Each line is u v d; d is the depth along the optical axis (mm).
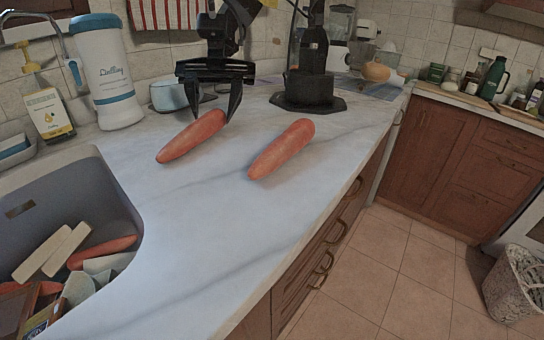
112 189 386
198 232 181
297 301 663
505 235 883
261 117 427
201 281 142
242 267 155
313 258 515
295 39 891
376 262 1087
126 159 280
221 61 333
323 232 500
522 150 729
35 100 259
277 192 233
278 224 195
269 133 361
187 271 148
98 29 269
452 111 891
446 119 932
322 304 898
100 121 358
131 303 120
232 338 277
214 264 156
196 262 156
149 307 120
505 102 1011
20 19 243
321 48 417
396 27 1261
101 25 265
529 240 793
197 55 605
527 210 763
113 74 323
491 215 942
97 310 110
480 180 925
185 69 327
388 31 1310
